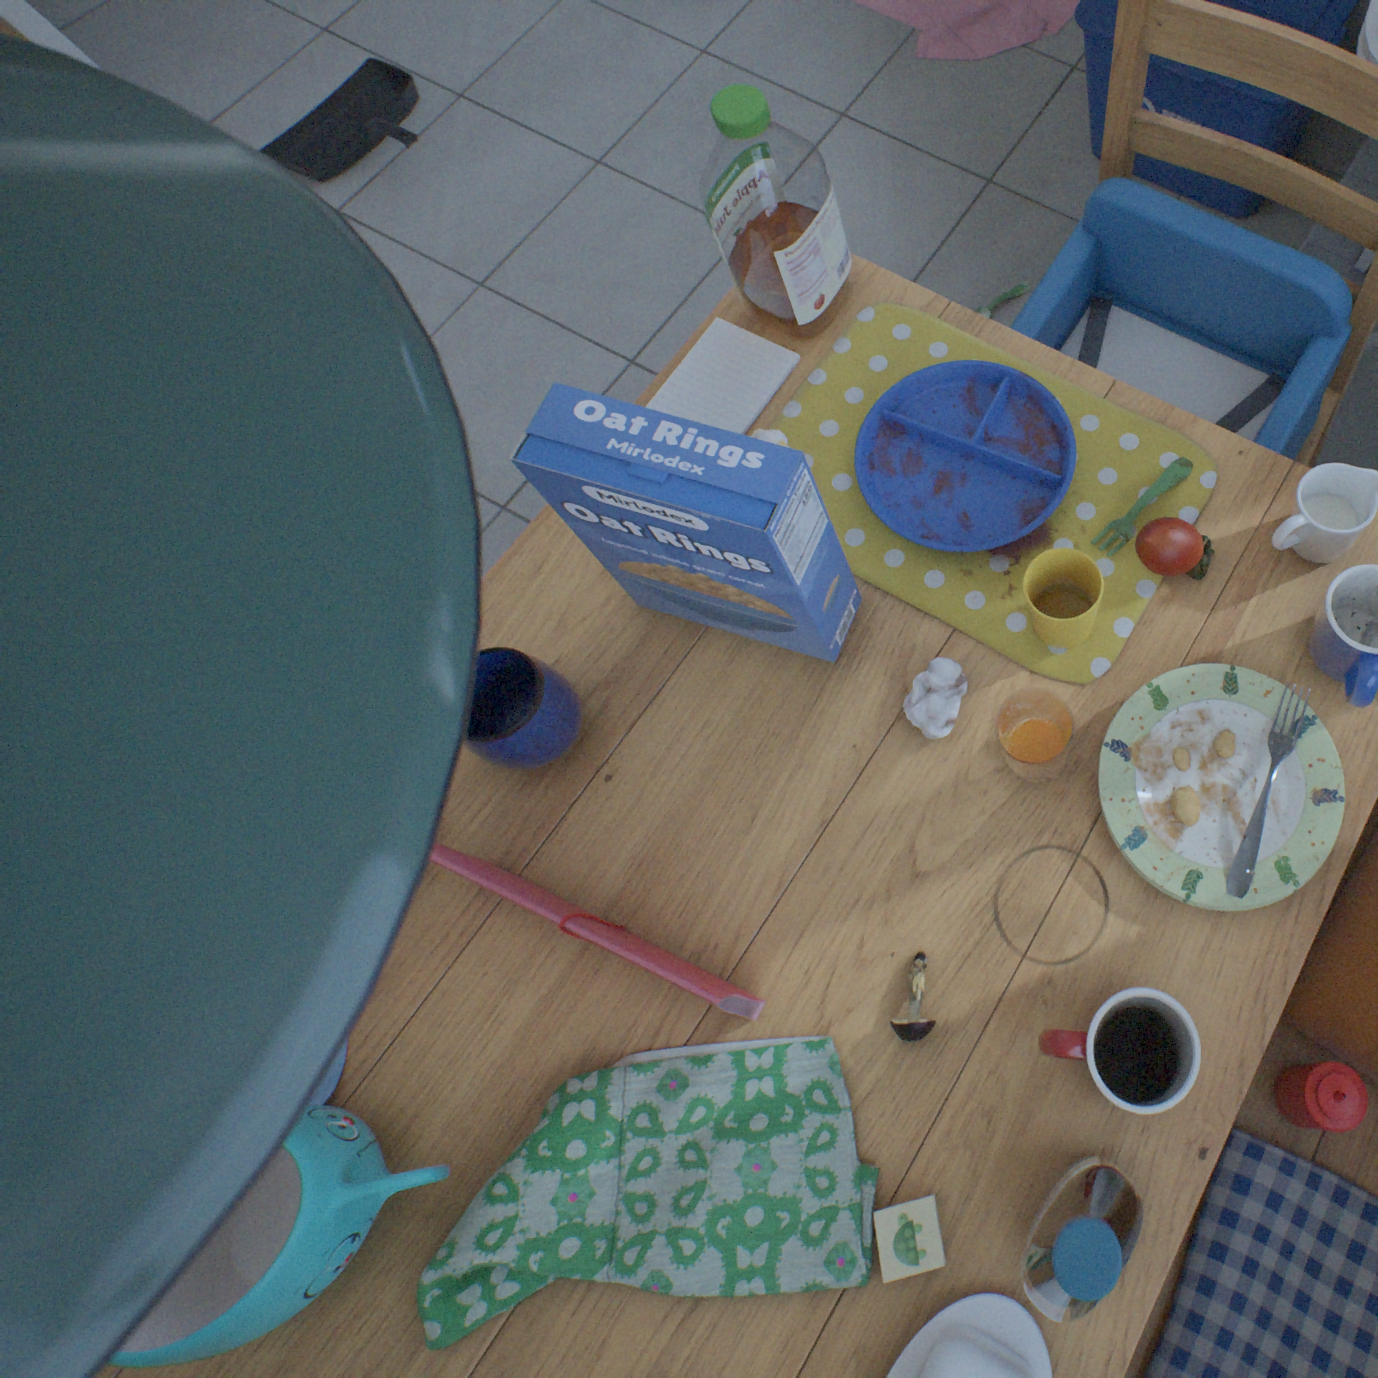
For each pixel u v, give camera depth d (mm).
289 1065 194
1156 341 1481
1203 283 1400
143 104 269
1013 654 1090
